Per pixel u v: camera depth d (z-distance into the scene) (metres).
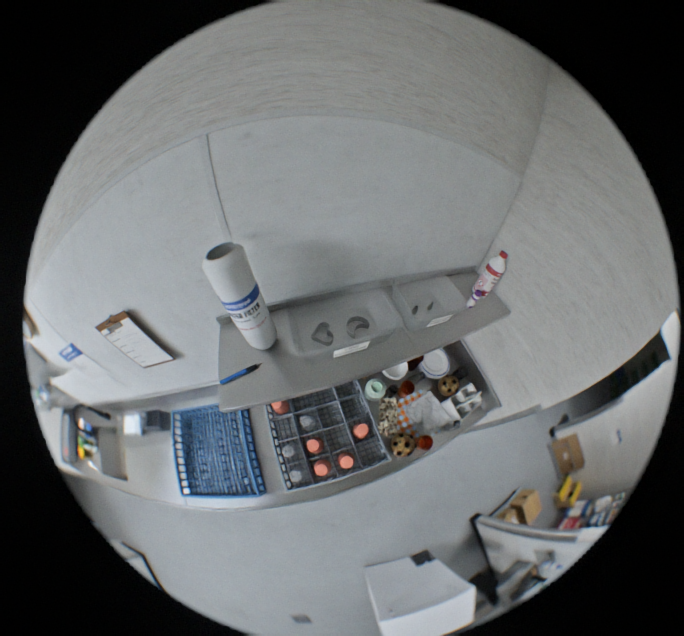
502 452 1.409
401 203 0.439
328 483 0.687
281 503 0.593
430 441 0.766
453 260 0.713
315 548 0.857
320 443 0.746
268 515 1.019
